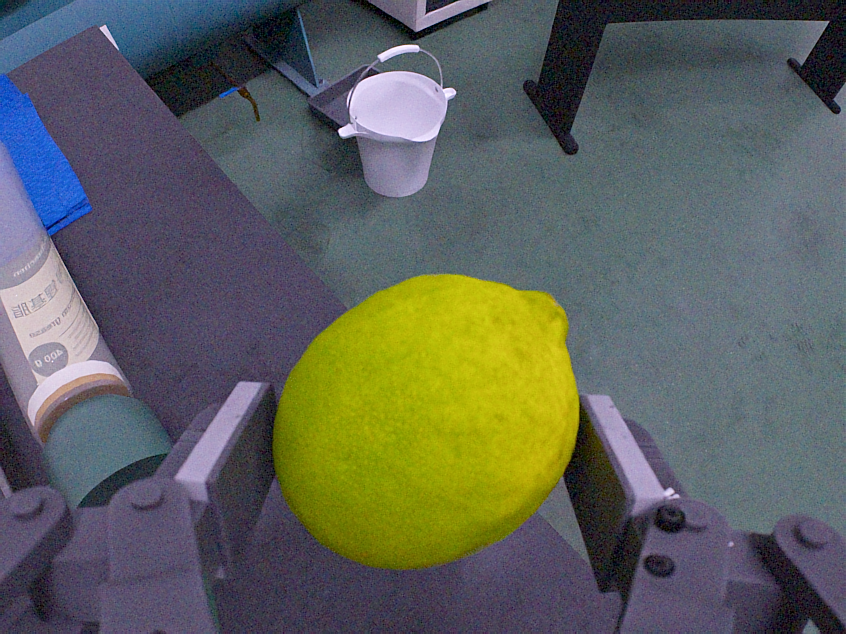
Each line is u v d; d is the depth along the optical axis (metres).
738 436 1.165
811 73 1.843
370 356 0.093
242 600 0.232
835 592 0.058
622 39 1.877
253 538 0.246
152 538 0.067
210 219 0.333
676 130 1.645
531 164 1.524
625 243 1.409
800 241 1.461
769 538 0.075
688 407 1.195
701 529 0.071
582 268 1.362
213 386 0.281
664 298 1.333
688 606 0.053
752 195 1.533
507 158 1.530
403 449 0.088
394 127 1.453
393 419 0.088
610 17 1.361
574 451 0.113
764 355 1.270
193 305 0.304
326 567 0.242
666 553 0.068
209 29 1.220
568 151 1.541
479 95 1.657
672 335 1.284
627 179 1.521
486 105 1.636
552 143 1.571
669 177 1.539
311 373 0.100
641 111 1.676
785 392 1.223
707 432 1.168
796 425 1.182
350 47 1.750
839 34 1.655
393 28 1.815
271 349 0.294
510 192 1.469
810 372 1.252
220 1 1.172
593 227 1.428
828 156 1.667
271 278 0.315
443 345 0.091
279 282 0.314
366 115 1.375
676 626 0.051
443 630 0.231
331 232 1.375
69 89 0.394
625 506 0.082
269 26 1.598
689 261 1.394
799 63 1.900
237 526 0.092
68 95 0.390
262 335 0.297
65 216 0.328
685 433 1.165
